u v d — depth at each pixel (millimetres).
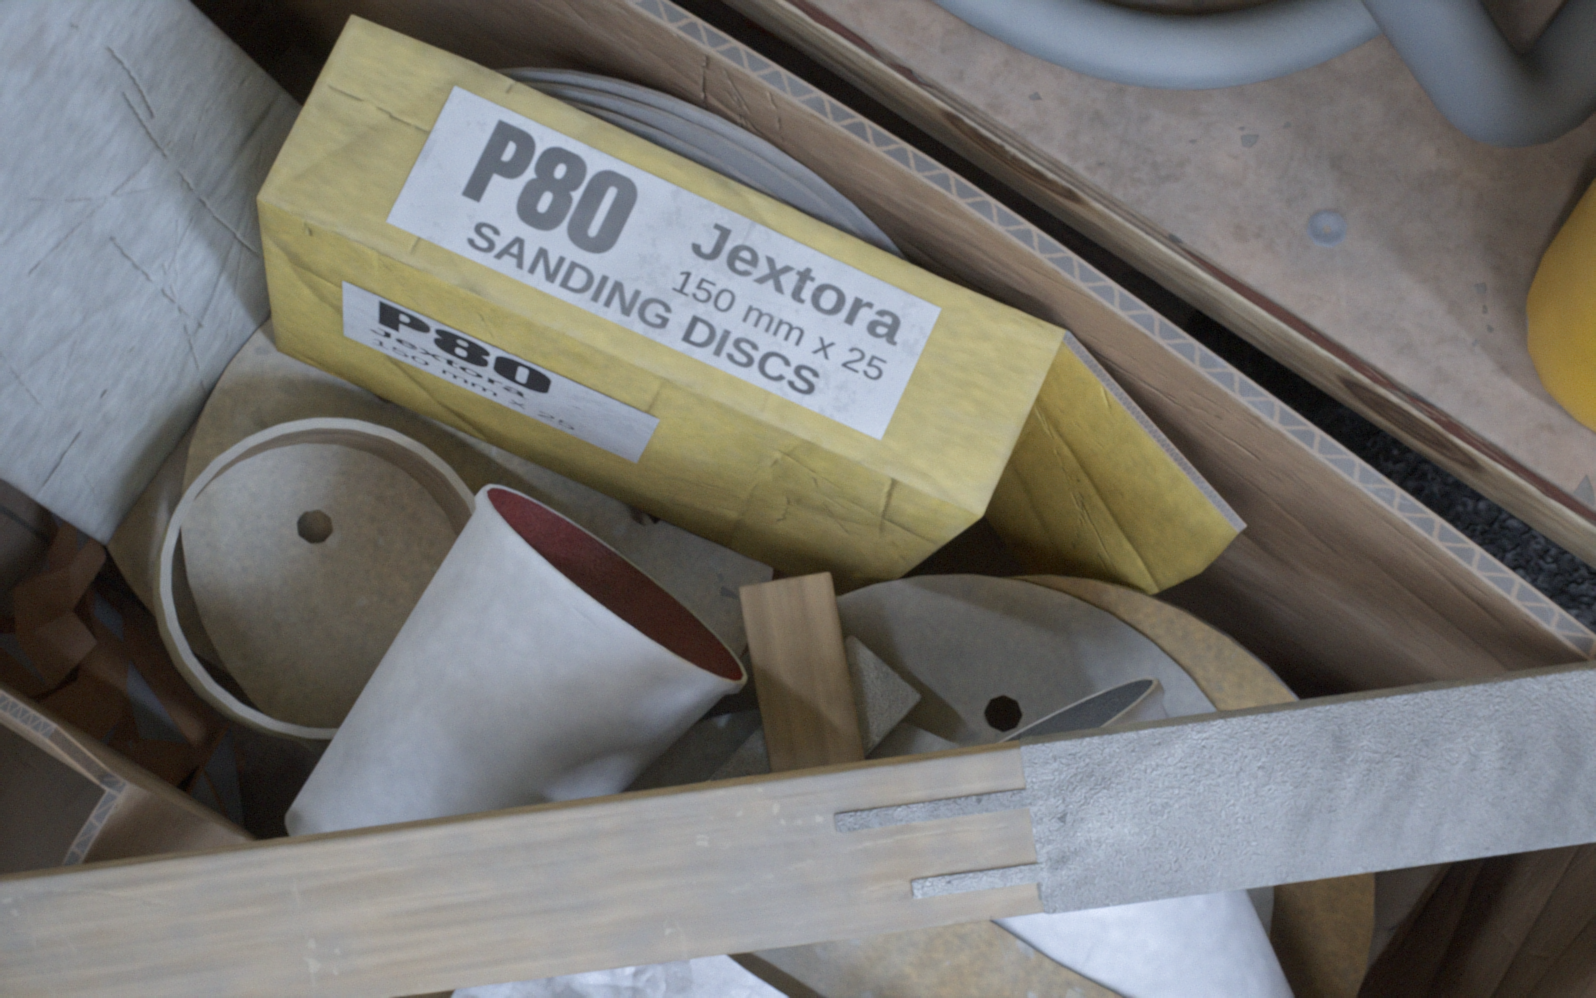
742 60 650
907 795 641
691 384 650
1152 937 681
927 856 642
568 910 646
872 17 647
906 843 642
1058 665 749
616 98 682
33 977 651
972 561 835
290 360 805
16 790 779
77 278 749
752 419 654
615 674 707
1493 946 745
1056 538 773
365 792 722
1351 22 633
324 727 798
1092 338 670
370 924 648
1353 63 646
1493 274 638
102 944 650
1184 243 640
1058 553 779
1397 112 644
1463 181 642
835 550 754
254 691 794
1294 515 686
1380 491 645
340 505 805
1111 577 758
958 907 643
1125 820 640
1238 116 644
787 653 746
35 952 651
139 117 743
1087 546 757
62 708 807
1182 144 643
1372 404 659
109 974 651
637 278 651
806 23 663
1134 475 694
